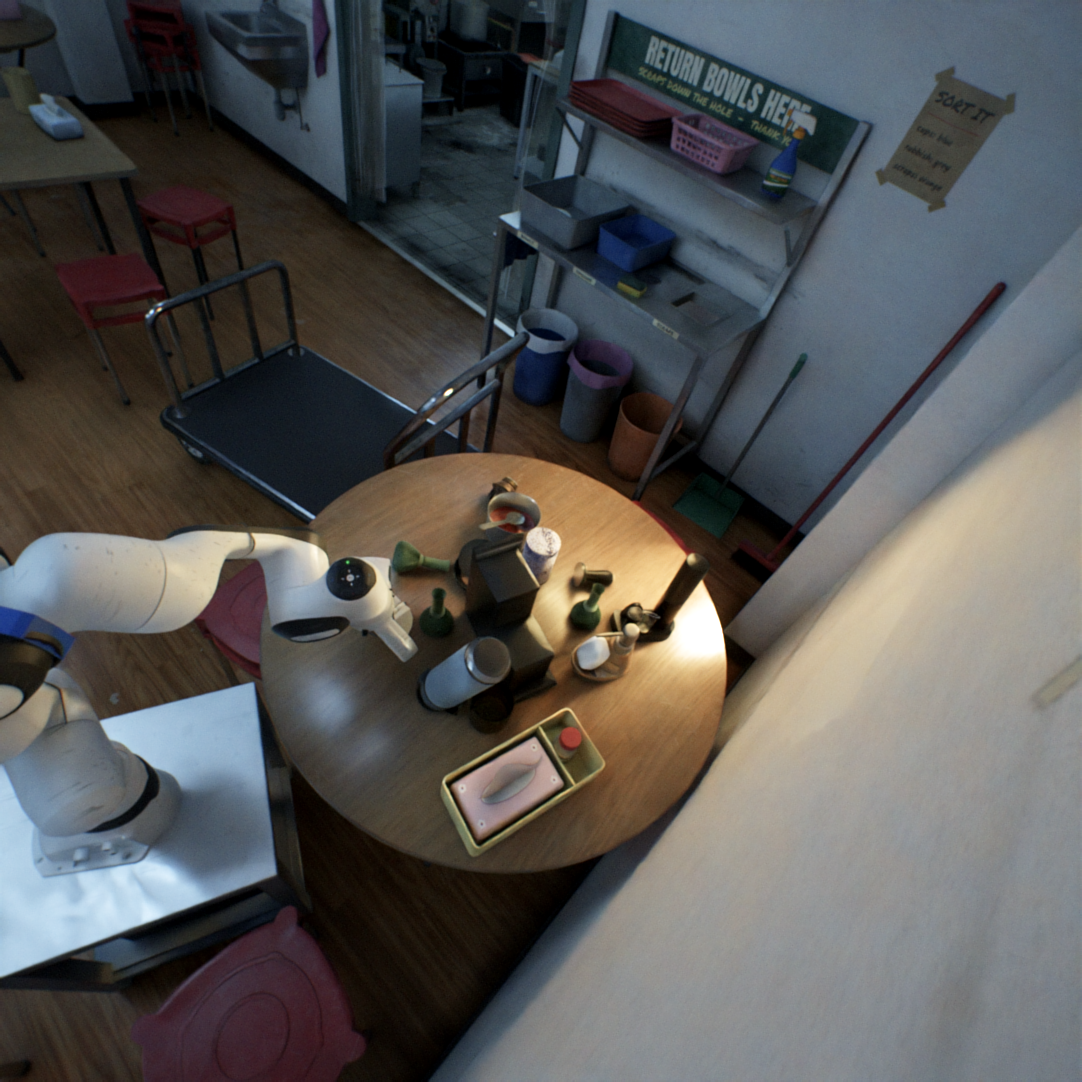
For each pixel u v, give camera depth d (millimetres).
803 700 895
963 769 352
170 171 3702
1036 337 1172
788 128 1898
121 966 1261
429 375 2945
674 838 956
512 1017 1003
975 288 1793
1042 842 253
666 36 2006
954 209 1736
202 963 1402
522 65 5079
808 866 437
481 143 5028
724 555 2570
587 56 2244
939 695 465
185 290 2986
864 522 1611
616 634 1107
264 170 3955
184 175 3705
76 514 2078
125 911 979
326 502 1962
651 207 2367
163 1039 982
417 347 3069
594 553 1430
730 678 2185
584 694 1193
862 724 574
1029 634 410
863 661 757
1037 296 1140
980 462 1133
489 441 2097
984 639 472
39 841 967
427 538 1360
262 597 1514
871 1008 267
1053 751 292
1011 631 439
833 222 1962
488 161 4811
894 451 1465
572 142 2462
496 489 1422
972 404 1302
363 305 3208
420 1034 1399
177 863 1033
